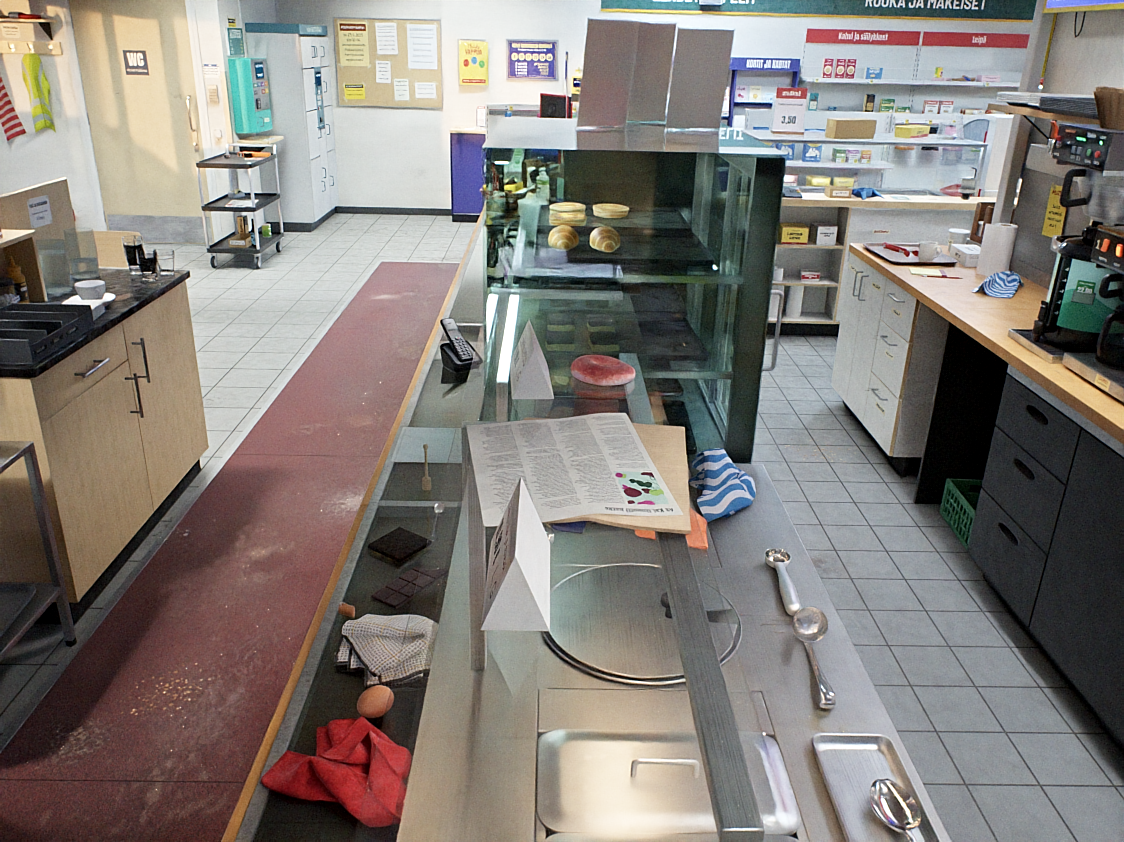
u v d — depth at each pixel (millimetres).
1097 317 2884
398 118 9577
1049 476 2789
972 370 3665
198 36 7622
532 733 1246
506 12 9195
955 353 3637
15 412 2653
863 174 8020
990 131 5900
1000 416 3095
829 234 5869
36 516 2785
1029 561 2894
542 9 9188
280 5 9151
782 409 4873
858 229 5822
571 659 1391
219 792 2323
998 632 3044
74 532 2874
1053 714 2673
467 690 1326
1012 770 2460
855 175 7921
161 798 2300
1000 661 2900
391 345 5727
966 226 5843
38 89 7727
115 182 8083
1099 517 2534
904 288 3923
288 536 3516
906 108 9256
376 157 9728
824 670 1388
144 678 2725
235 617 3021
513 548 779
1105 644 2497
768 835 1088
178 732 2518
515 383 1306
